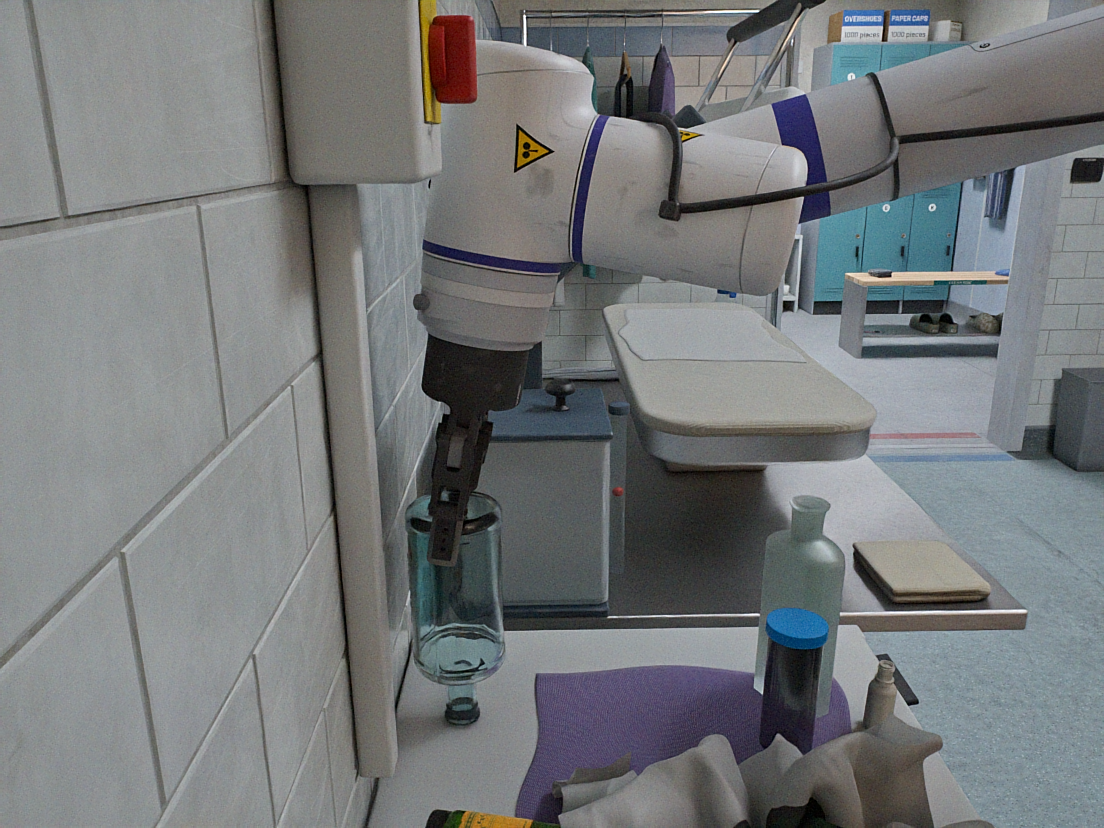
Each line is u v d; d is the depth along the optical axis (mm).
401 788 662
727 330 1548
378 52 440
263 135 425
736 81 3154
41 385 234
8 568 218
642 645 845
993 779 1761
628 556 1104
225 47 375
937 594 986
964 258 6111
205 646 344
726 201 545
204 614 344
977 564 1075
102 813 263
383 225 745
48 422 237
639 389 1191
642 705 754
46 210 237
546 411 979
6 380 219
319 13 434
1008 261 5536
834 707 748
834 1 6157
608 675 796
